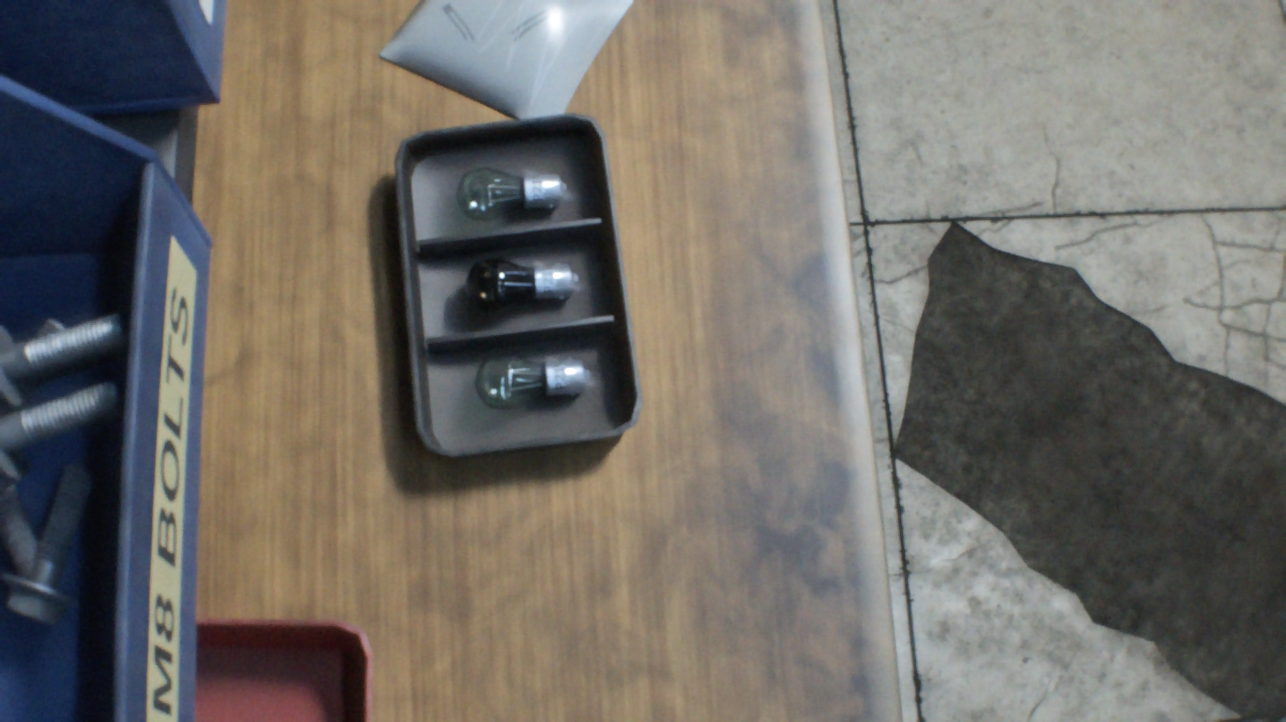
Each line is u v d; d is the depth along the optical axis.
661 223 0.707
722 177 0.716
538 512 0.662
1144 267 1.685
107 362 0.362
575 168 0.711
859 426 0.678
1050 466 1.611
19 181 0.330
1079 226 1.700
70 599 0.330
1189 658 1.546
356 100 0.726
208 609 0.645
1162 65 1.773
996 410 1.631
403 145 0.690
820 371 0.686
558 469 0.669
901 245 1.686
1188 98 1.759
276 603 0.646
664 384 0.682
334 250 0.700
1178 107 1.754
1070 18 1.790
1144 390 1.642
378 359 0.683
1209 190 1.720
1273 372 1.648
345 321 0.689
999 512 1.594
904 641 1.544
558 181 0.692
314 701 0.629
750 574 0.655
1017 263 1.687
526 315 0.687
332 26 0.739
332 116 0.723
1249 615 1.561
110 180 0.334
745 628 0.648
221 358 0.682
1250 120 1.752
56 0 0.333
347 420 0.674
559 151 0.712
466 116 0.724
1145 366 1.651
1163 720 1.520
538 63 0.719
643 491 0.666
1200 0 1.806
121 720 0.287
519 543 0.658
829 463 0.672
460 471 0.667
